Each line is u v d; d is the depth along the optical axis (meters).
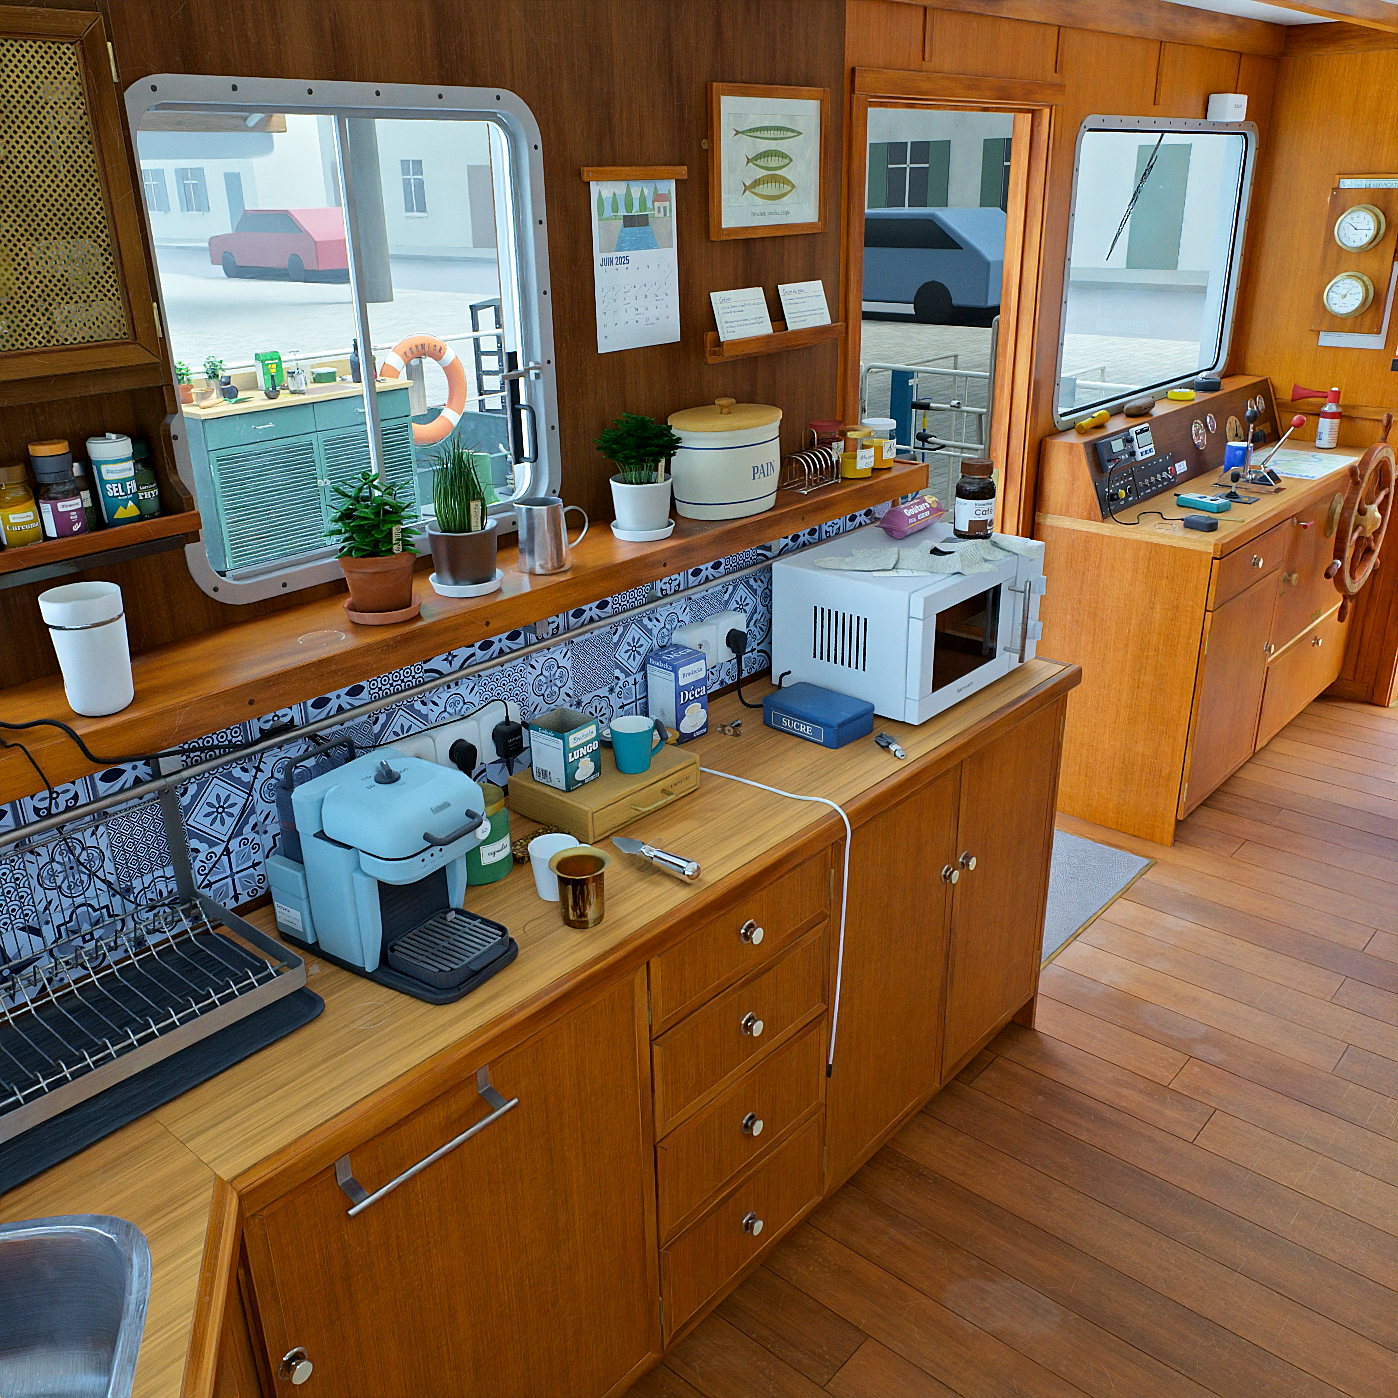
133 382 1.556
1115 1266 2.302
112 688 1.517
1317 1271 2.284
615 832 1.972
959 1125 2.649
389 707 1.879
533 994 1.590
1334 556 3.980
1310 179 4.300
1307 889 3.484
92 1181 1.301
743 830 1.971
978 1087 2.758
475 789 1.597
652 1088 1.843
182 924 1.704
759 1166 2.128
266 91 1.691
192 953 1.676
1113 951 3.226
